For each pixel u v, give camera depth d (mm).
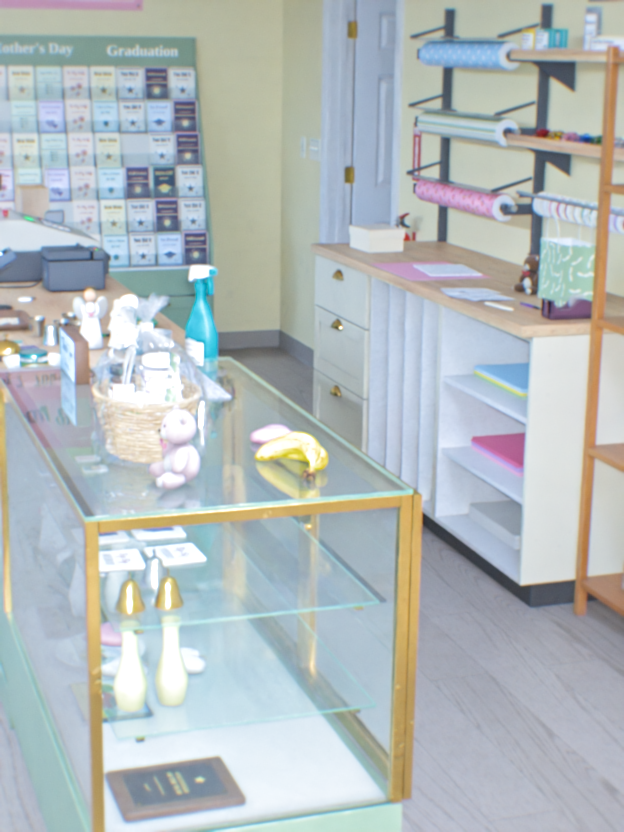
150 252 8064
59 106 7964
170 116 8161
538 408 4557
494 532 5113
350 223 8827
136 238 8032
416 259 5876
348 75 7751
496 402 4808
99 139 8019
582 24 5208
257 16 8363
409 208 6819
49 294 4919
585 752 3760
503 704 4033
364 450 5934
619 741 3823
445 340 5159
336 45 7693
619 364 4613
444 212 6398
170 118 8162
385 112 7821
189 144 8181
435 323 5343
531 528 4649
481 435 5290
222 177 8514
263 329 8806
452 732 3862
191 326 3757
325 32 7702
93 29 8091
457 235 6332
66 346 3462
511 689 4129
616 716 3968
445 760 3708
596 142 4909
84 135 7994
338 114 7783
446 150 6335
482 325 5191
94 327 4019
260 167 8572
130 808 2678
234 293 8698
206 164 8467
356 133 7790
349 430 6083
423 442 5438
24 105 7907
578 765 3690
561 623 4614
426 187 6169
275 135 8556
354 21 7689
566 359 4549
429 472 5474
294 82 8287
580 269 4820
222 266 8636
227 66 8374
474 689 4126
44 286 5018
